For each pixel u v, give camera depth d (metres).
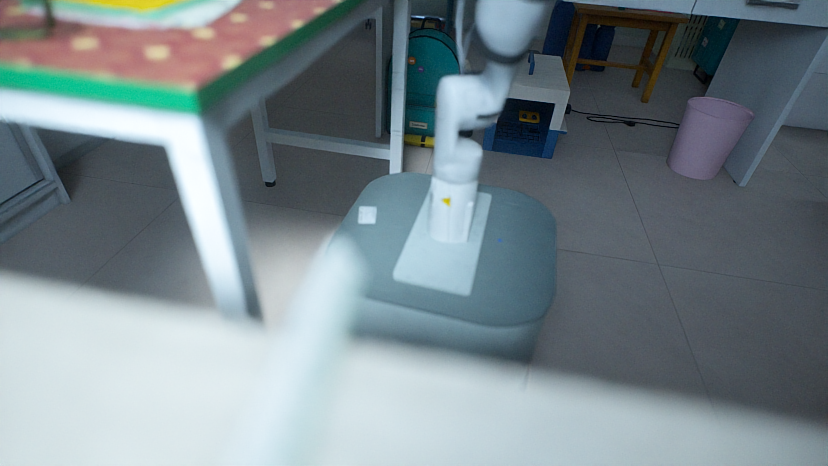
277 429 0.141
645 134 2.183
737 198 1.752
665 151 2.047
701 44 2.880
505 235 0.982
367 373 0.178
